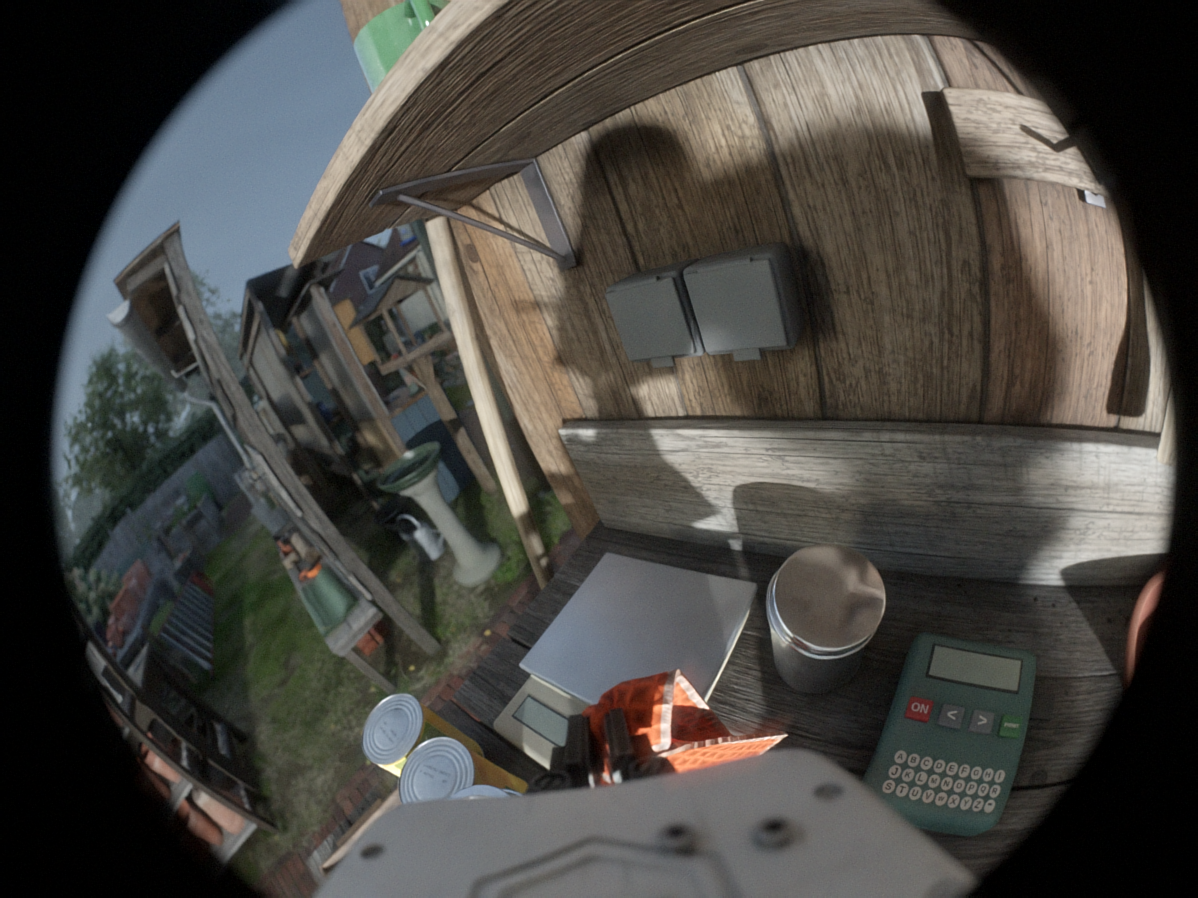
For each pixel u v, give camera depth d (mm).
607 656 362
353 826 263
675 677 149
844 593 256
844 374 310
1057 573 232
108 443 7082
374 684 1550
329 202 192
